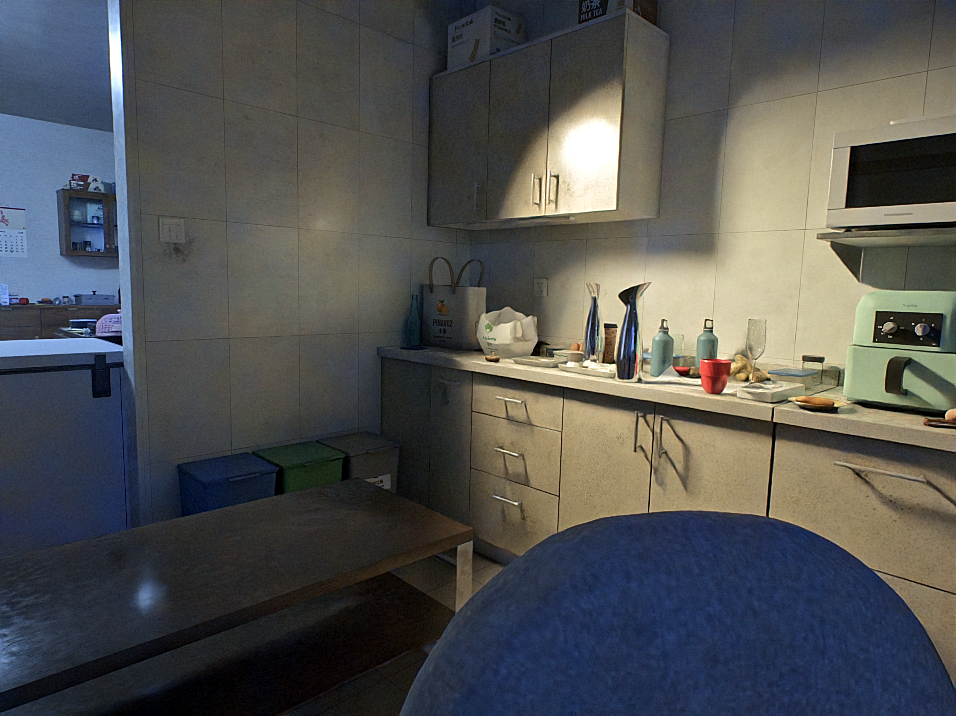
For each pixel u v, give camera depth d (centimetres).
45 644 113.2
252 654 157.7
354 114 267.0
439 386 260.8
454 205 283.9
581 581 33.4
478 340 288.5
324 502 190.0
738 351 226.2
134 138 208.3
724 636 32.6
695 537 35.3
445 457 261.1
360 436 270.6
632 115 224.0
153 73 210.3
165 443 225.6
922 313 151.0
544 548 36.1
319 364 267.5
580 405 208.6
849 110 195.8
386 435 290.9
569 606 32.9
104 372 222.6
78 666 107.4
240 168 234.6
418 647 163.5
